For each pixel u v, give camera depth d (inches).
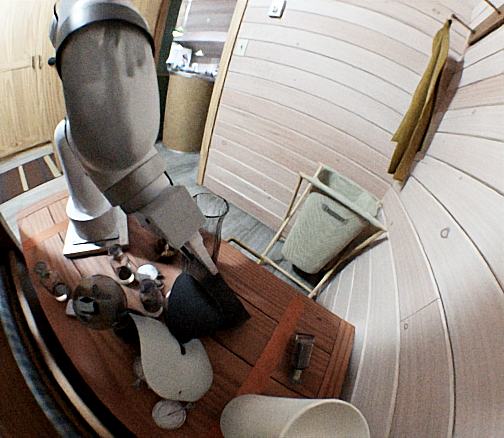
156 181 6.91
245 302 15.80
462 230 9.80
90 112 3.32
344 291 28.68
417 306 11.20
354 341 16.76
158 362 7.54
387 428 5.42
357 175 36.26
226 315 10.90
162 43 53.03
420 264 13.80
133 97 3.90
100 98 3.32
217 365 11.12
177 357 8.45
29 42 23.30
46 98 30.48
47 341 9.99
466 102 11.57
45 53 21.83
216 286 11.76
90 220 13.11
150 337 8.27
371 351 13.07
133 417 6.70
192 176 67.06
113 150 4.10
